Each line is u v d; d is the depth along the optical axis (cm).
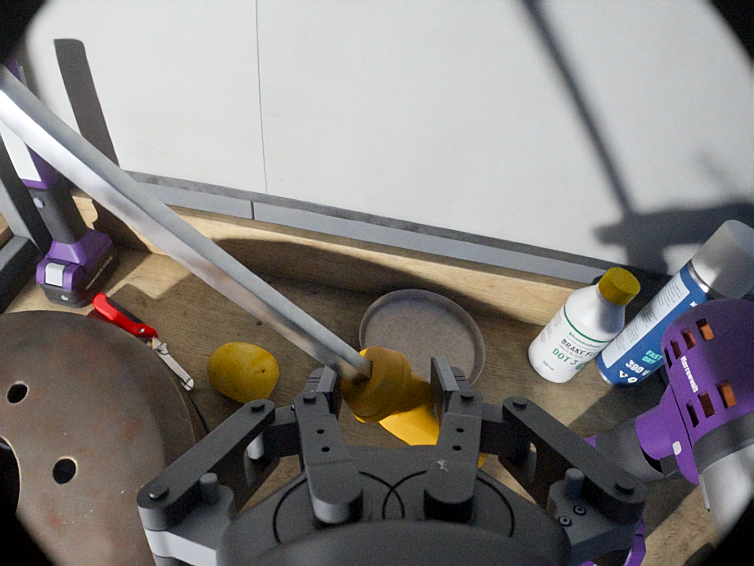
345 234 46.5
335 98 34.5
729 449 17.0
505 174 38.0
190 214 45.4
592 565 27.5
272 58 32.3
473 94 32.7
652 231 40.5
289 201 43.6
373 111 35.0
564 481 9.9
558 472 10.7
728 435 17.4
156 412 22.7
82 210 46.2
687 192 36.3
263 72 33.3
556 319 42.7
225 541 7.9
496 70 30.9
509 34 28.7
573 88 31.0
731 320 20.5
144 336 40.9
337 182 41.2
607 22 26.8
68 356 23.7
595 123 32.9
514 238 43.9
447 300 48.2
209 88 34.8
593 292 38.6
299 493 9.5
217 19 30.1
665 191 36.7
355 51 31.2
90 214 46.6
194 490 9.5
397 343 45.0
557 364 43.6
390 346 44.6
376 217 43.8
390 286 49.9
